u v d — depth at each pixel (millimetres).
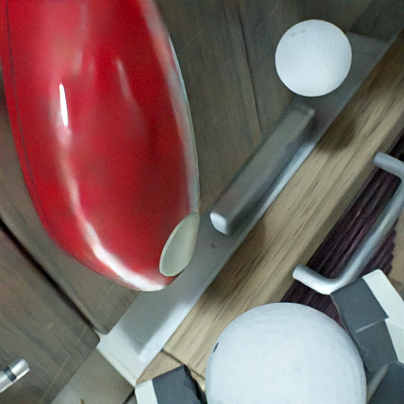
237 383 169
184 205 287
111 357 724
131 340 484
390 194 693
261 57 388
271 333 171
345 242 639
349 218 615
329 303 711
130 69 229
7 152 259
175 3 301
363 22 812
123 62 225
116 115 233
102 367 859
